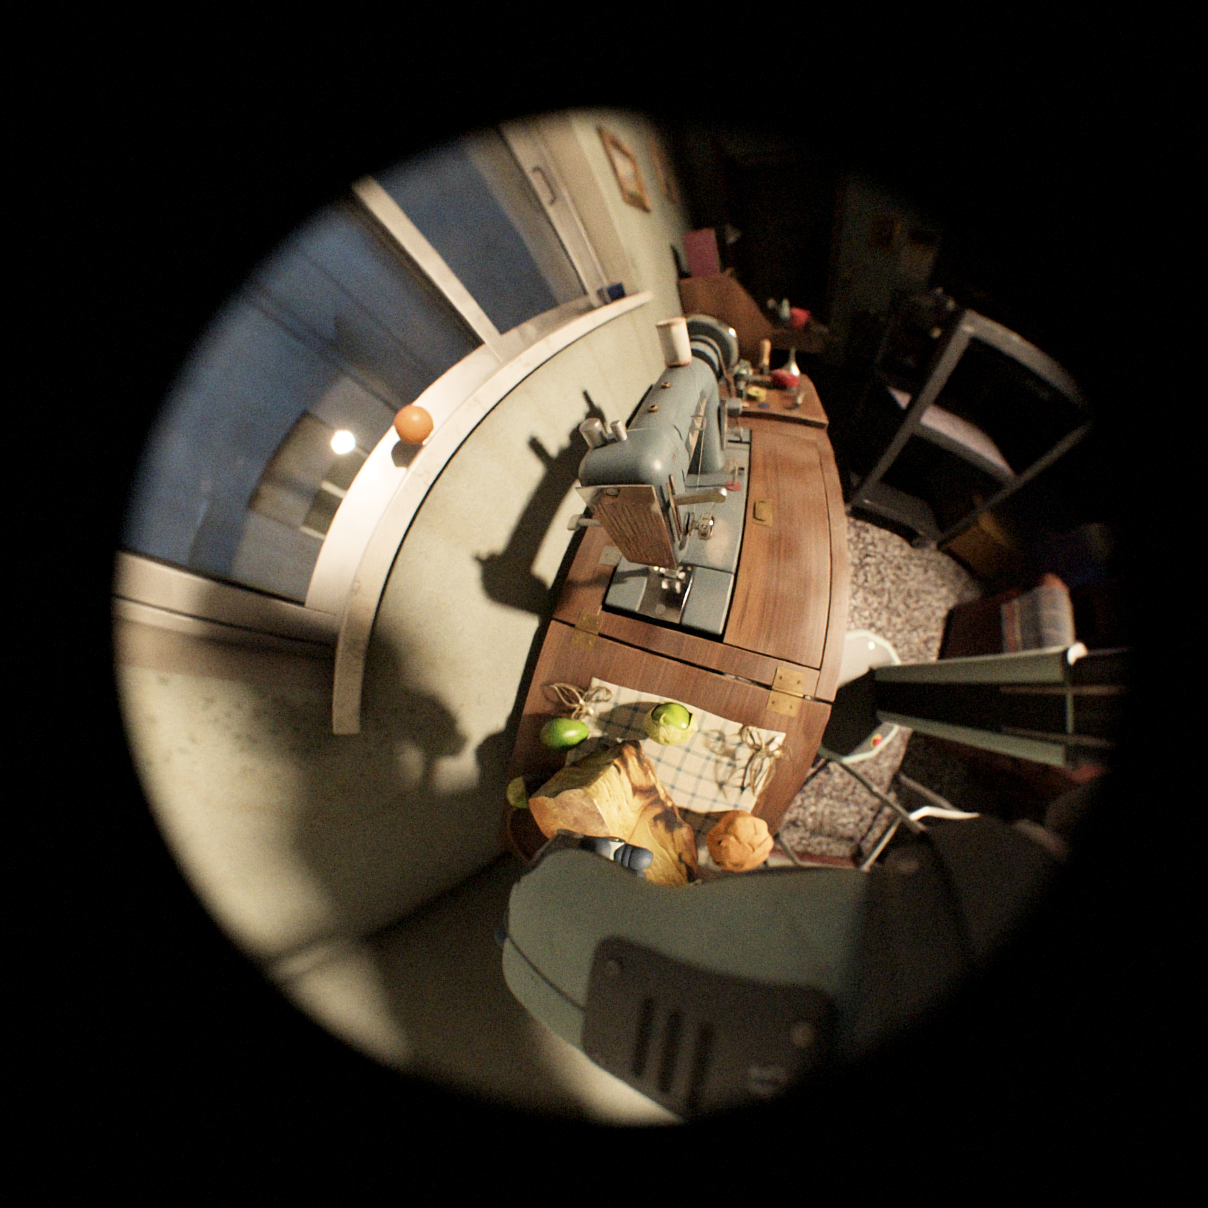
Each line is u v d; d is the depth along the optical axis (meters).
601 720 0.290
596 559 0.358
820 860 0.426
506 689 0.365
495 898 0.238
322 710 0.092
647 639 0.296
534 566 0.364
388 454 0.148
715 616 0.265
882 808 0.407
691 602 0.280
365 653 0.129
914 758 0.406
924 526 0.459
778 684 0.222
